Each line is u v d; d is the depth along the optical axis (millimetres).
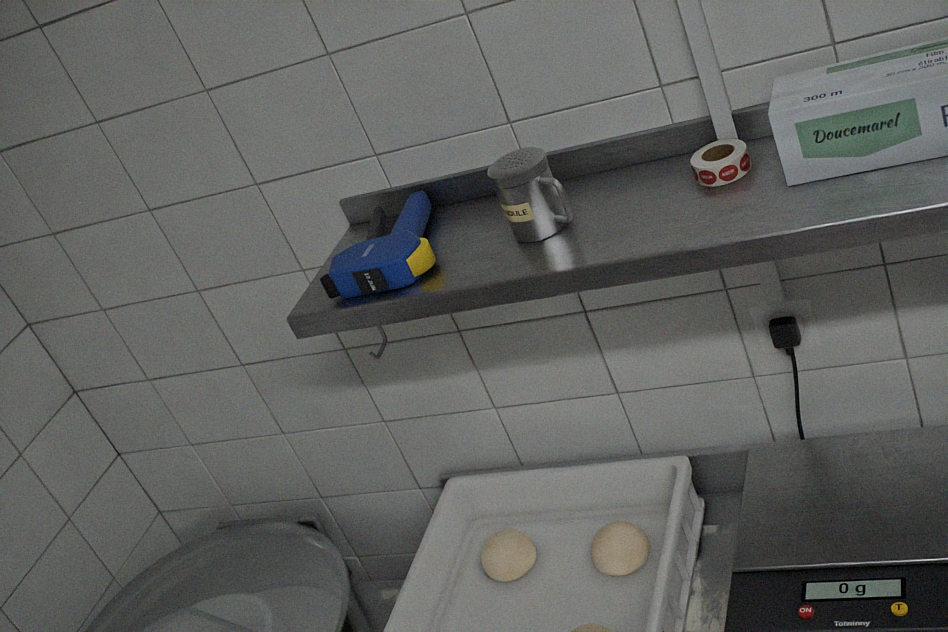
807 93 1194
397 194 1554
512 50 1390
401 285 1378
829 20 1261
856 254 1425
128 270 1807
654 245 1238
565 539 1726
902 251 1404
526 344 1665
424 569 1679
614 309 1582
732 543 1604
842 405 1570
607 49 1355
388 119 1500
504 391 1733
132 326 1883
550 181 1299
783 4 1264
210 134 1599
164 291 1813
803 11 1263
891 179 1167
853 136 1179
